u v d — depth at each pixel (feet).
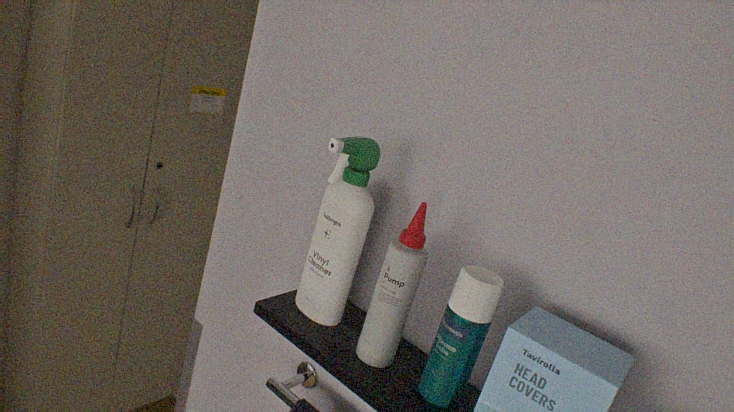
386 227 2.490
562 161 1.982
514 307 2.138
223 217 3.220
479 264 2.216
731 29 1.631
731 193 1.667
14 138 6.129
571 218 1.978
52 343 6.367
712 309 1.721
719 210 1.691
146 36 5.766
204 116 6.732
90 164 5.862
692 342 1.763
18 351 6.716
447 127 2.258
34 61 5.743
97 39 5.388
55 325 6.306
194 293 7.835
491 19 2.108
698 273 1.740
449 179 2.270
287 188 2.871
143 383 7.784
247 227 3.094
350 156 2.211
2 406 7.278
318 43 2.659
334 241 2.271
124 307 6.991
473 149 2.193
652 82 1.783
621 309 1.896
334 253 2.280
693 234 1.742
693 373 1.766
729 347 1.696
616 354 1.782
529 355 1.726
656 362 1.836
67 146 5.590
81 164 5.784
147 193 6.557
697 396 1.762
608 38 1.856
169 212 6.917
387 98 2.432
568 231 1.988
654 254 1.819
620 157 1.862
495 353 2.204
